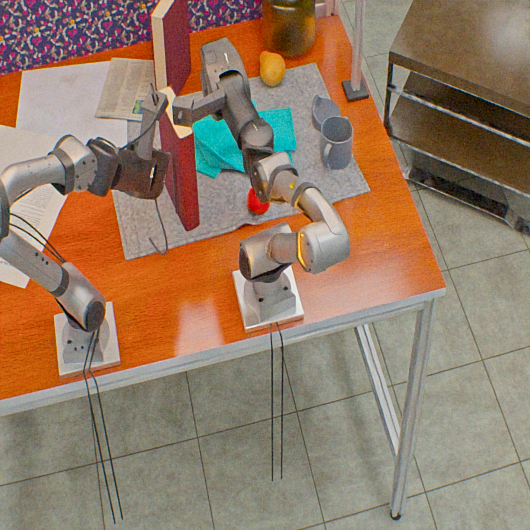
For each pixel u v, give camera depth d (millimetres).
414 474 2717
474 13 3205
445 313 3049
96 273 2084
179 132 1997
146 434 2804
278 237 1829
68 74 2472
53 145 2317
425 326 2132
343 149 2216
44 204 2198
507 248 3205
